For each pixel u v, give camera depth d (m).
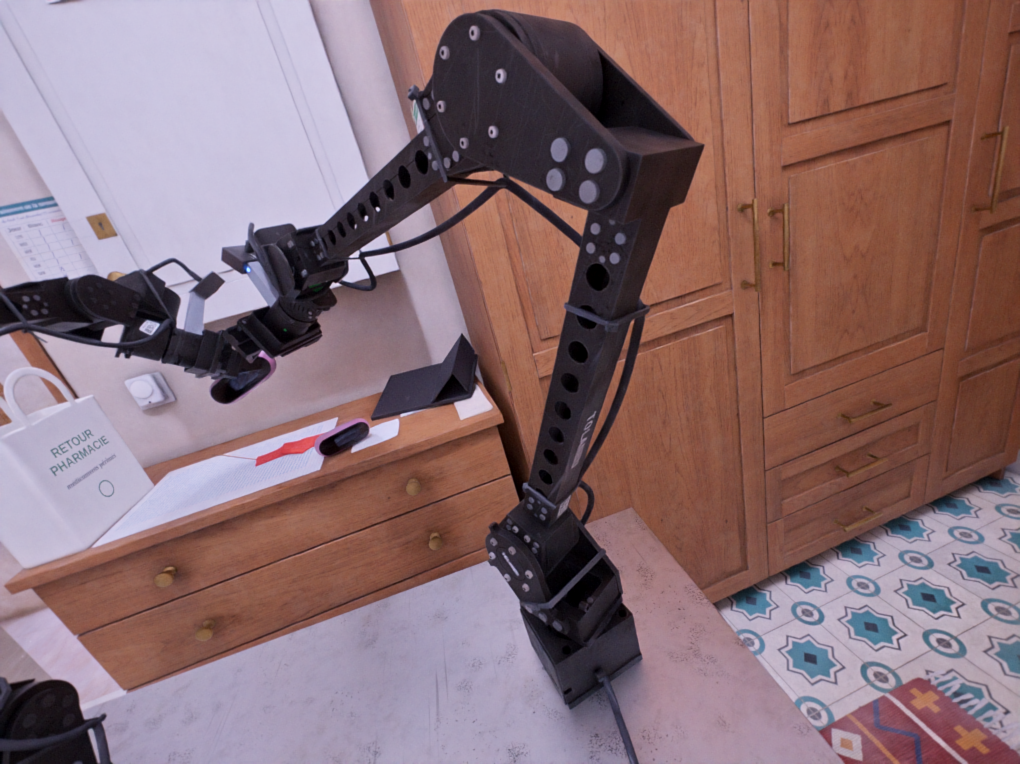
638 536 0.624
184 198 0.824
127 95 0.759
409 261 1.163
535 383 0.863
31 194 0.921
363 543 0.913
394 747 0.440
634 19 0.713
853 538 1.395
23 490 0.727
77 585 0.784
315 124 0.842
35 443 0.751
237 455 1.043
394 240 1.137
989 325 1.179
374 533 0.912
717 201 0.856
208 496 0.863
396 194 0.340
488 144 0.226
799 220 0.915
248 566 0.860
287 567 0.883
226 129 0.809
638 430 0.969
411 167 0.314
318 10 0.955
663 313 0.893
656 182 0.205
